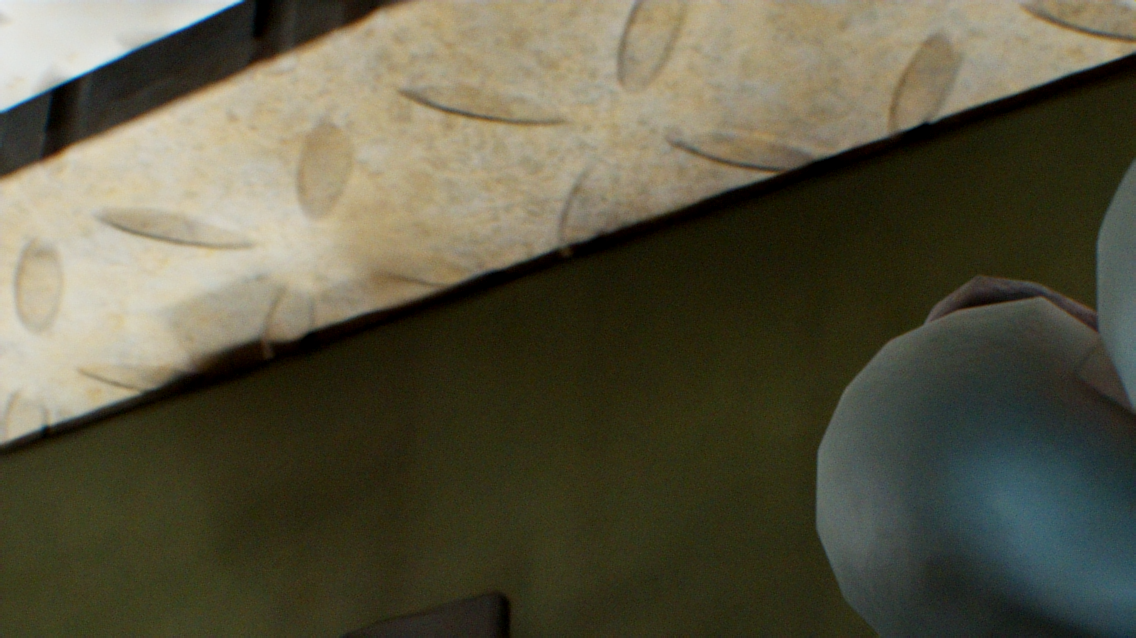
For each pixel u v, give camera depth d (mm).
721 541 403
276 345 474
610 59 414
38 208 445
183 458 471
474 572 424
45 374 482
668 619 401
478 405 441
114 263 456
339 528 443
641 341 430
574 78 417
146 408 483
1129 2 401
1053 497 98
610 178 436
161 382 483
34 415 492
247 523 455
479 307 452
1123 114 404
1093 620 98
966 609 99
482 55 414
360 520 442
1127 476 98
